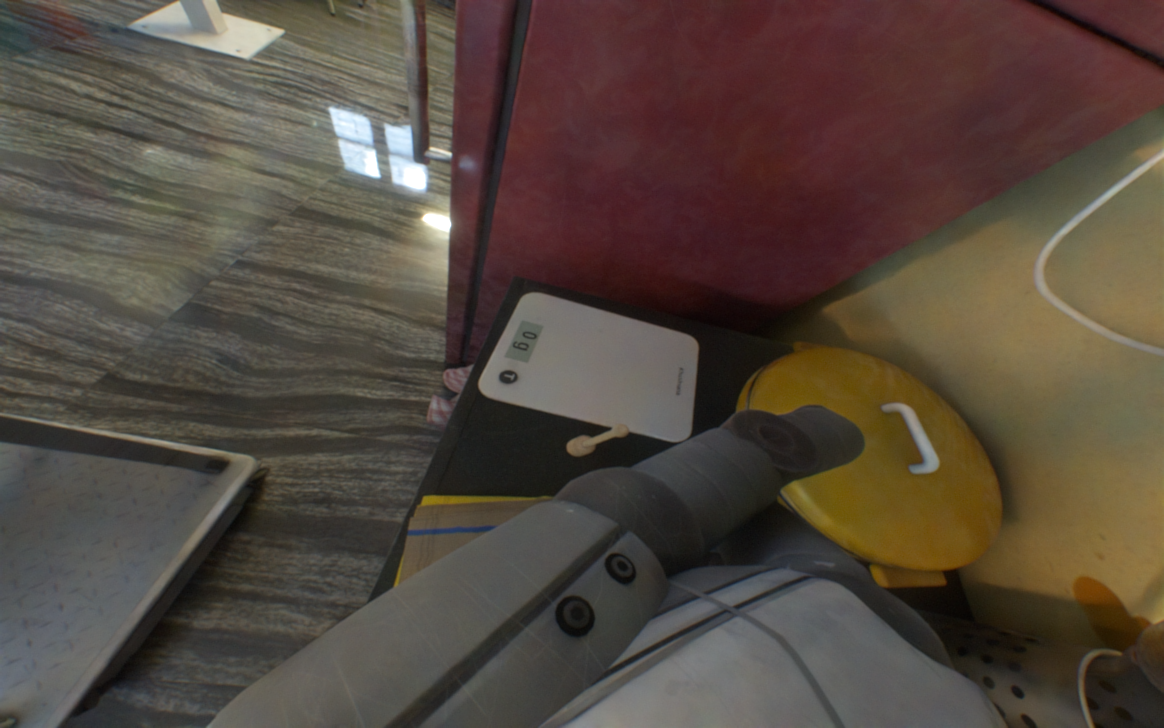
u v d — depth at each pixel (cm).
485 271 70.0
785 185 45.3
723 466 6.2
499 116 43.0
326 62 198.3
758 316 71.6
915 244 60.2
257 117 161.8
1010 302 45.6
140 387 96.4
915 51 32.0
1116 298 37.6
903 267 60.7
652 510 5.1
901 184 43.2
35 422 48.7
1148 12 28.1
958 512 33.3
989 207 52.0
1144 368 34.3
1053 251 43.6
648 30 33.1
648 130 41.4
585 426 38.6
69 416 89.4
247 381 103.8
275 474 93.9
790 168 43.2
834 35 31.7
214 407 98.3
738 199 48.0
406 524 29.9
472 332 95.4
